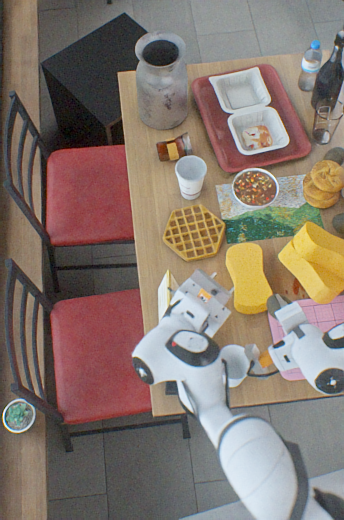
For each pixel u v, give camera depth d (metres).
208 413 1.331
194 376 1.309
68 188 2.431
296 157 2.100
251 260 1.875
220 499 2.292
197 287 1.496
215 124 2.204
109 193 2.410
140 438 2.409
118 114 2.615
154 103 2.087
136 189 2.087
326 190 1.919
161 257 1.959
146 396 2.029
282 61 2.341
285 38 3.412
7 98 2.685
